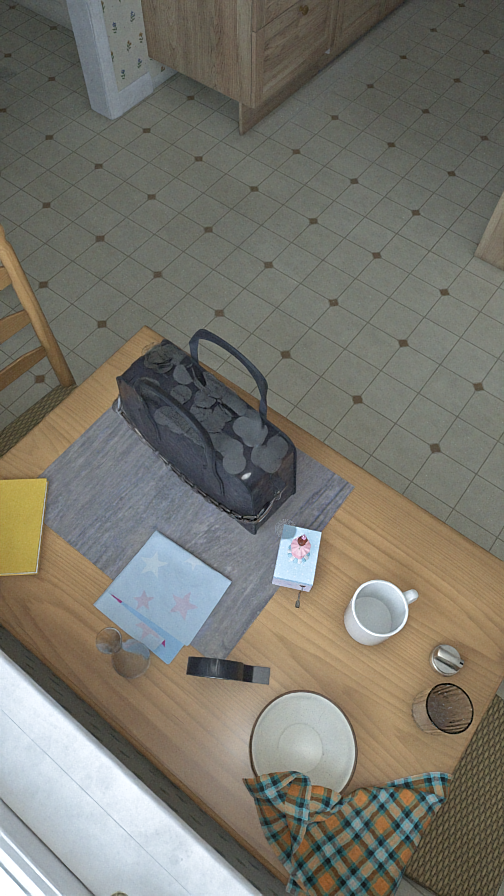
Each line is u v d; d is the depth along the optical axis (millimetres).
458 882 1049
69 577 993
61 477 1075
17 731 717
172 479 1076
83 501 1054
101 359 2091
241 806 847
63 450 1101
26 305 1235
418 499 1868
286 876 810
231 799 851
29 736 715
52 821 676
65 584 987
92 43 2410
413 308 2219
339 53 2930
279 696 860
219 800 850
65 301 2208
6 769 699
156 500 1057
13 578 991
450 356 2121
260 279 2272
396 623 923
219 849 1023
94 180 2508
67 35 2988
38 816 678
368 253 2342
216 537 1028
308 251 2342
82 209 2428
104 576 995
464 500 1869
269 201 2467
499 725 1165
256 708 906
